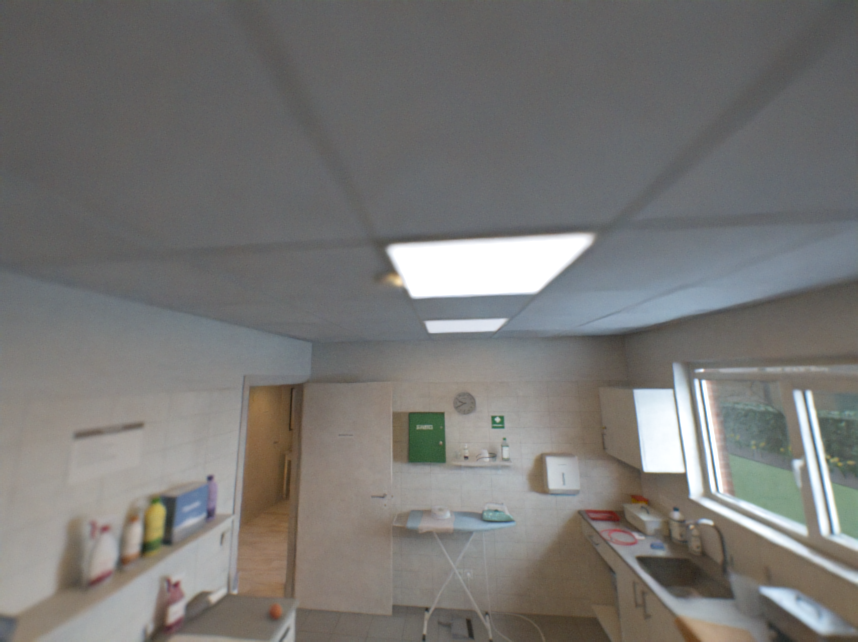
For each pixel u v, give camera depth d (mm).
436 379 3228
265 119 440
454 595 2848
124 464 1407
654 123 453
